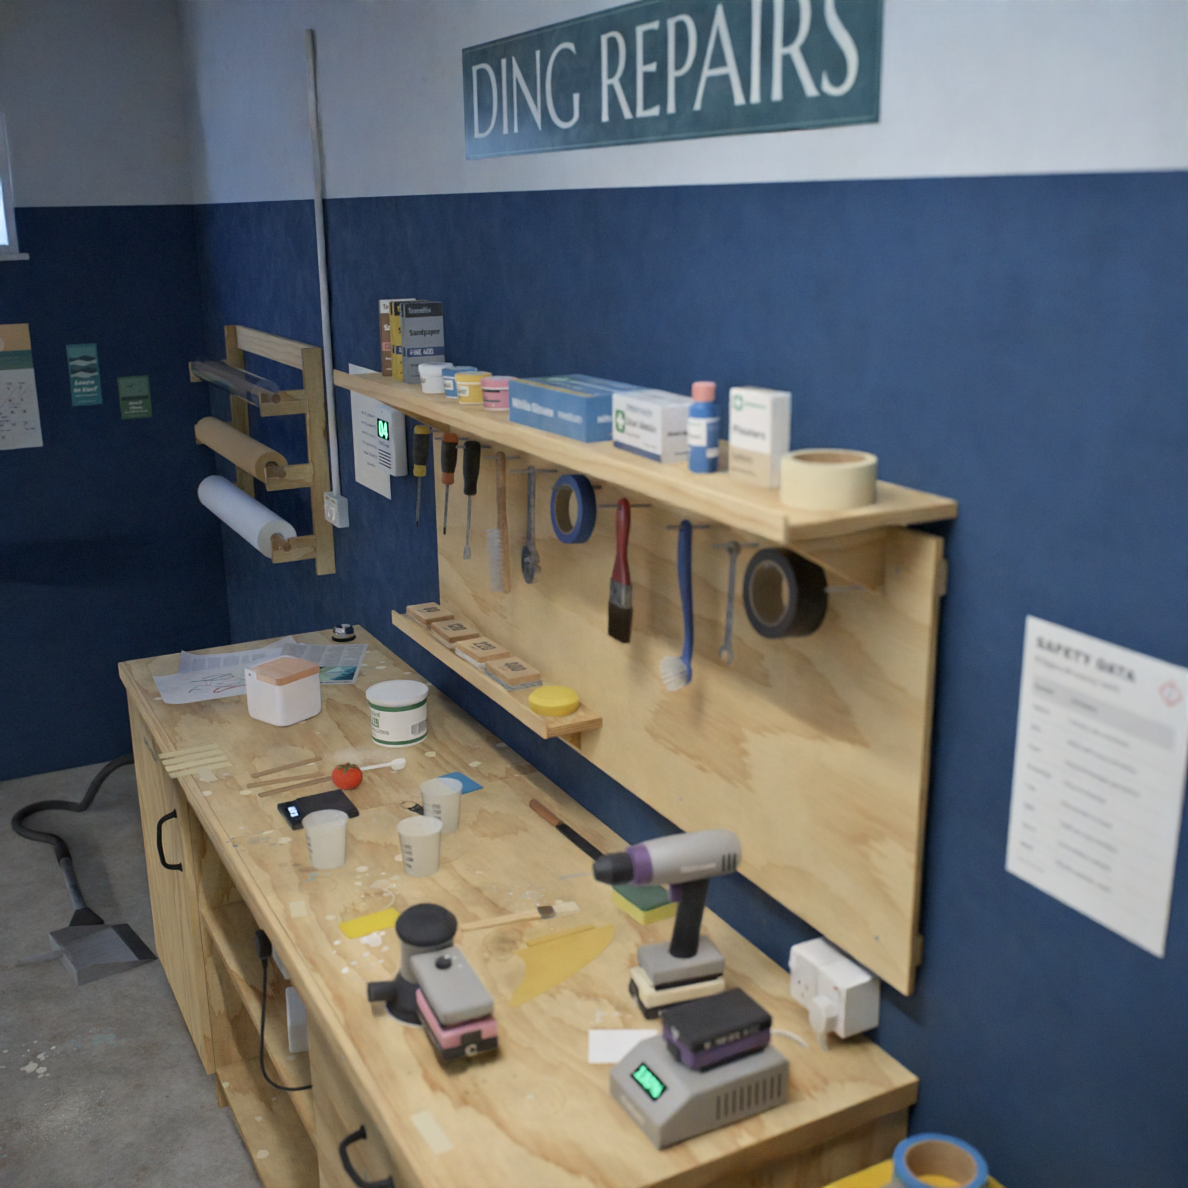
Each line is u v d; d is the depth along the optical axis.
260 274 3.970
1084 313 1.288
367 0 2.877
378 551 3.336
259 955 2.194
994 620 1.456
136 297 4.624
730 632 1.796
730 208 1.789
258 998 2.568
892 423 1.560
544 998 1.871
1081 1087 1.434
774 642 1.786
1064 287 1.305
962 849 1.554
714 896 2.085
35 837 4.324
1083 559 1.333
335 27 3.083
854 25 1.517
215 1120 2.995
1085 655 1.345
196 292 4.712
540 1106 1.646
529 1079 1.697
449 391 2.332
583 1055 1.744
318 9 3.172
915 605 1.522
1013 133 1.335
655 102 1.913
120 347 4.639
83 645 4.825
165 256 4.635
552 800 2.495
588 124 2.094
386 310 2.617
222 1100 3.032
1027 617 1.412
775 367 1.750
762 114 1.694
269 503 4.255
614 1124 1.611
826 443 1.676
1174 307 1.197
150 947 3.706
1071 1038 1.438
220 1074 2.983
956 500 1.483
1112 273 1.252
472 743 2.766
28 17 4.267
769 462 1.548
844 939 1.736
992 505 1.435
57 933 3.712
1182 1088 1.311
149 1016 3.387
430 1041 1.778
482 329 2.576
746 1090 1.601
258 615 4.611
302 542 3.630
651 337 2.019
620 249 2.065
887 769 1.609
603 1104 1.648
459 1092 1.674
